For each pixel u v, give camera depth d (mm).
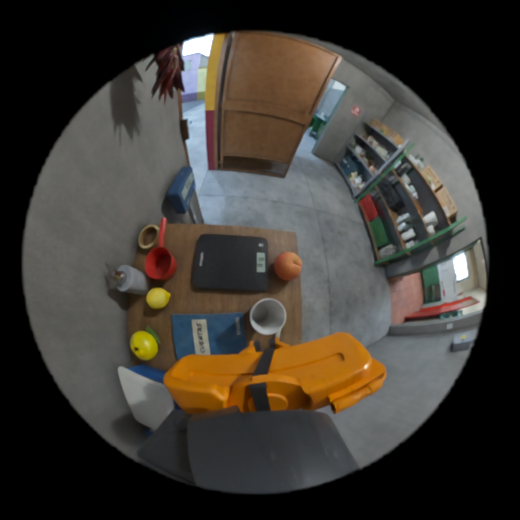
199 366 105
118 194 218
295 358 103
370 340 1278
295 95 565
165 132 303
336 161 2326
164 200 509
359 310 1380
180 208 554
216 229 430
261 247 415
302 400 64
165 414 134
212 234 403
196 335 317
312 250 1491
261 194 1614
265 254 413
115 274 199
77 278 109
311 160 2225
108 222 206
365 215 1813
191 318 329
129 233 311
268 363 94
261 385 66
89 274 151
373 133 1181
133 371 180
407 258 1237
